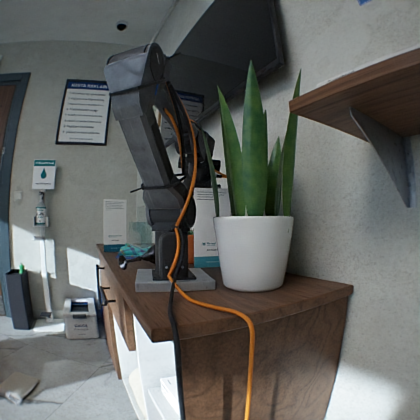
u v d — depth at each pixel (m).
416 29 0.284
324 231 0.543
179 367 0.258
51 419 0.689
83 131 2.043
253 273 0.440
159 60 0.372
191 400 0.306
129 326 0.562
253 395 0.354
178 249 0.447
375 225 0.429
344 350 0.462
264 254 0.436
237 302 0.393
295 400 0.399
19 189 1.785
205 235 0.717
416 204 0.349
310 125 0.573
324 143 0.539
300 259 0.605
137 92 0.353
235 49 0.740
